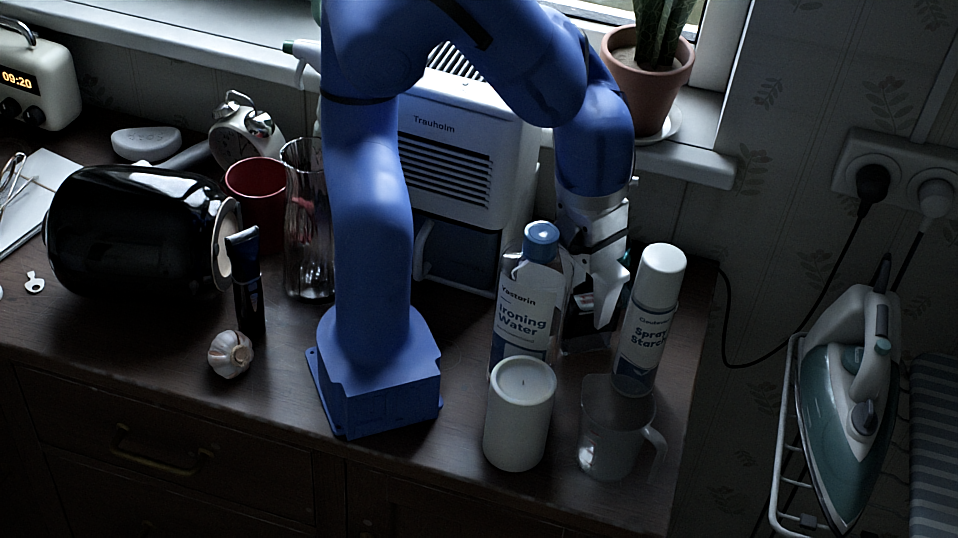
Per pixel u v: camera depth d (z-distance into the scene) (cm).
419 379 113.1
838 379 119.5
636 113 128.6
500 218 123.1
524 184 126.6
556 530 117.8
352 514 128.0
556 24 95.6
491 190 120.2
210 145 141.6
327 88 106.0
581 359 127.0
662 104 128.0
